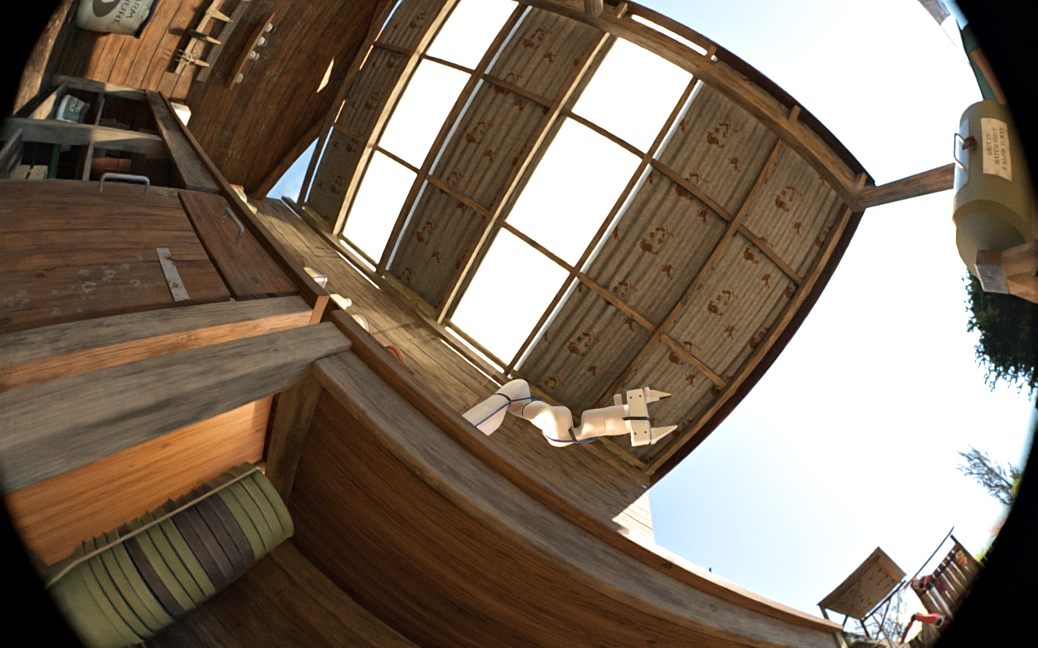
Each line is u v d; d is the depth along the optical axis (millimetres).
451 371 1916
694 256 1744
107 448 99
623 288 1928
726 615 258
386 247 2335
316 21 1626
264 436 634
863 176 1075
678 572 312
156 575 80
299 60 1786
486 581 393
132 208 315
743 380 1659
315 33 1709
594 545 320
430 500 397
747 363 1658
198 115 1344
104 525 172
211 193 597
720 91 1325
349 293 1959
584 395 2165
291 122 2153
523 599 380
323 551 507
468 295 2320
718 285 1713
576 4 1365
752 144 1444
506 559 377
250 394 257
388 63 2113
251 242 544
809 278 1392
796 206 1410
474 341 2326
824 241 1373
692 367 1880
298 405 388
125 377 130
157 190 409
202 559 127
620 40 1557
